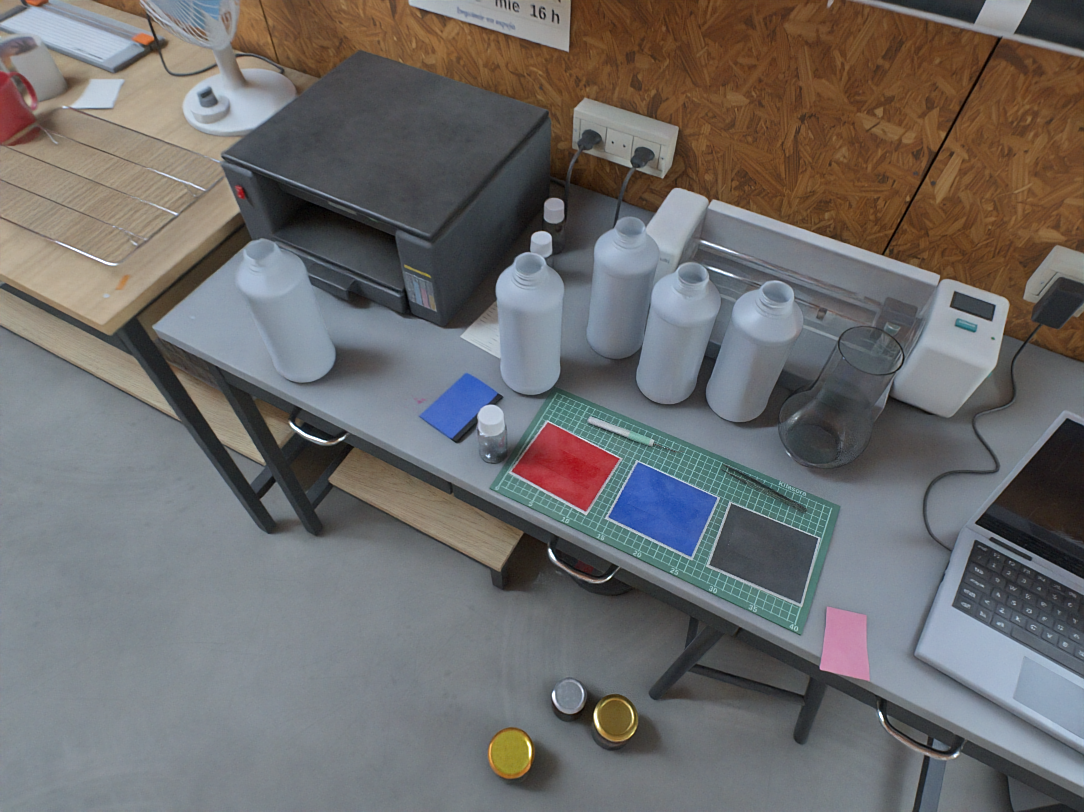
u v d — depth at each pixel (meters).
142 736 1.453
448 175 1.019
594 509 0.915
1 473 1.799
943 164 0.965
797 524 0.907
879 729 1.481
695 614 0.968
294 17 1.335
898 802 1.404
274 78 1.372
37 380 1.969
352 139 1.065
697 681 1.531
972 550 0.876
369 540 1.709
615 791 1.408
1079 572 0.844
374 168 1.026
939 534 0.905
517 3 1.089
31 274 1.091
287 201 1.121
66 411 1.911
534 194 1.187
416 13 1.197
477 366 1.051
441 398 1.010
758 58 0.980
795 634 0.829
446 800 1.395
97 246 1.129
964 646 0.808
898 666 0.810
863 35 0.897
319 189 0.997
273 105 1.321
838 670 0.802
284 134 1.069
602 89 1.133
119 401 1.932
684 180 1.184
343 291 1.077
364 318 1.102
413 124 1.089
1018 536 0.863
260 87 1.334
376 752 1.442
